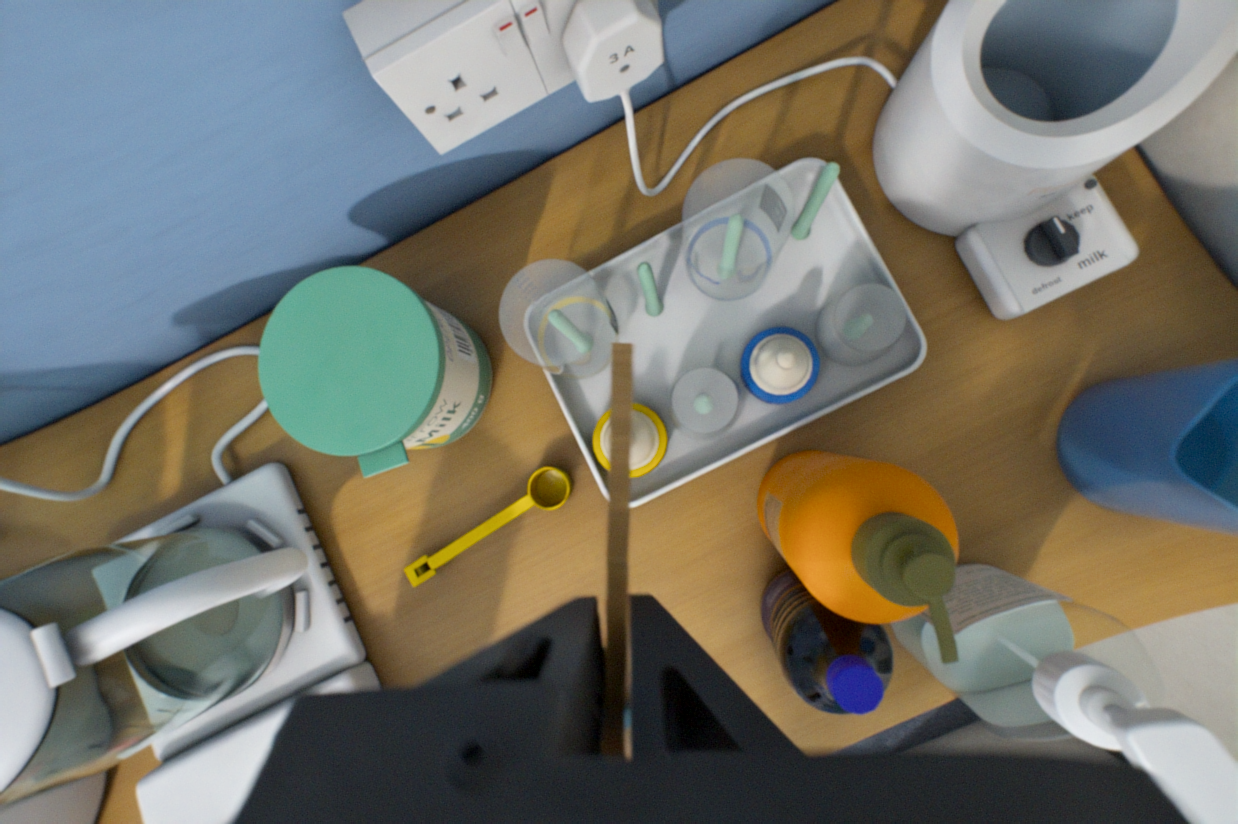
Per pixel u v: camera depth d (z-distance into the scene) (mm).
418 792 67
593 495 505
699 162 509
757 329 492
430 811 65
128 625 345
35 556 556
